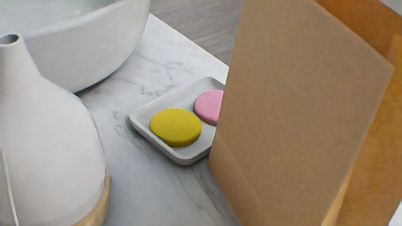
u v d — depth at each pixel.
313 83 0.303
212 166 0.497
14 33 0.316
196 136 0.526
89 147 0.365
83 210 0.376
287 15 0.320
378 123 0.312
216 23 2.704
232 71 0.421
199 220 0.449
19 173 0.323
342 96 0.275
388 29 0.308
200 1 2.939
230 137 0.445
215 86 0.615
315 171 0.316
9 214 0.342
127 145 0.526
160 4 2.859
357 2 0.332
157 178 0.489
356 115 0.265
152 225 0.440
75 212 0.369
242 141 0.421
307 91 0.311
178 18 2.719
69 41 0.474
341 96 0.276
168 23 2.658
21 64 0.314
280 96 0.346
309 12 0.293
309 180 0.325
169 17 2.721
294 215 0.351
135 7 0.534
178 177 0.493
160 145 0.506
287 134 0.344
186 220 0.448
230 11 2.854
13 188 0.328
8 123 0.321
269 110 0.366
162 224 0.442
